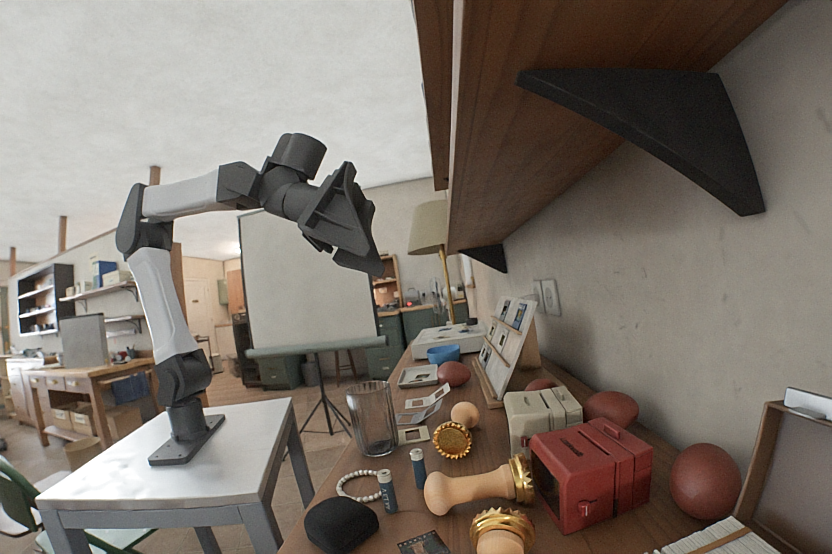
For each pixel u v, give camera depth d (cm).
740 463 16.5
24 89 93.0
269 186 38.5
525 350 63.1
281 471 163.0
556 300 64.0
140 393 181.7
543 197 51.3
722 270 19.6
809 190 10.7
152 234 43.1
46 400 182.5
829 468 7.0
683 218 23.9
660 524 15.9
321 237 31.5
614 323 40.8
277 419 49.9
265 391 360.5
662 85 15.7
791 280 12.9
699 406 22.8
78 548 19.4
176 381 37.7
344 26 141.6
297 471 58.9
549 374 57.0
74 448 125.3
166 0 91.1
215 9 106.9
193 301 602.8
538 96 20.0
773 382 14.3
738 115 14.8
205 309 640.5
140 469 29.2
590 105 16.4
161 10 94.9
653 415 31.0
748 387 16.7
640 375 34.3
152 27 101.6
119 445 35.6
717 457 14.9
